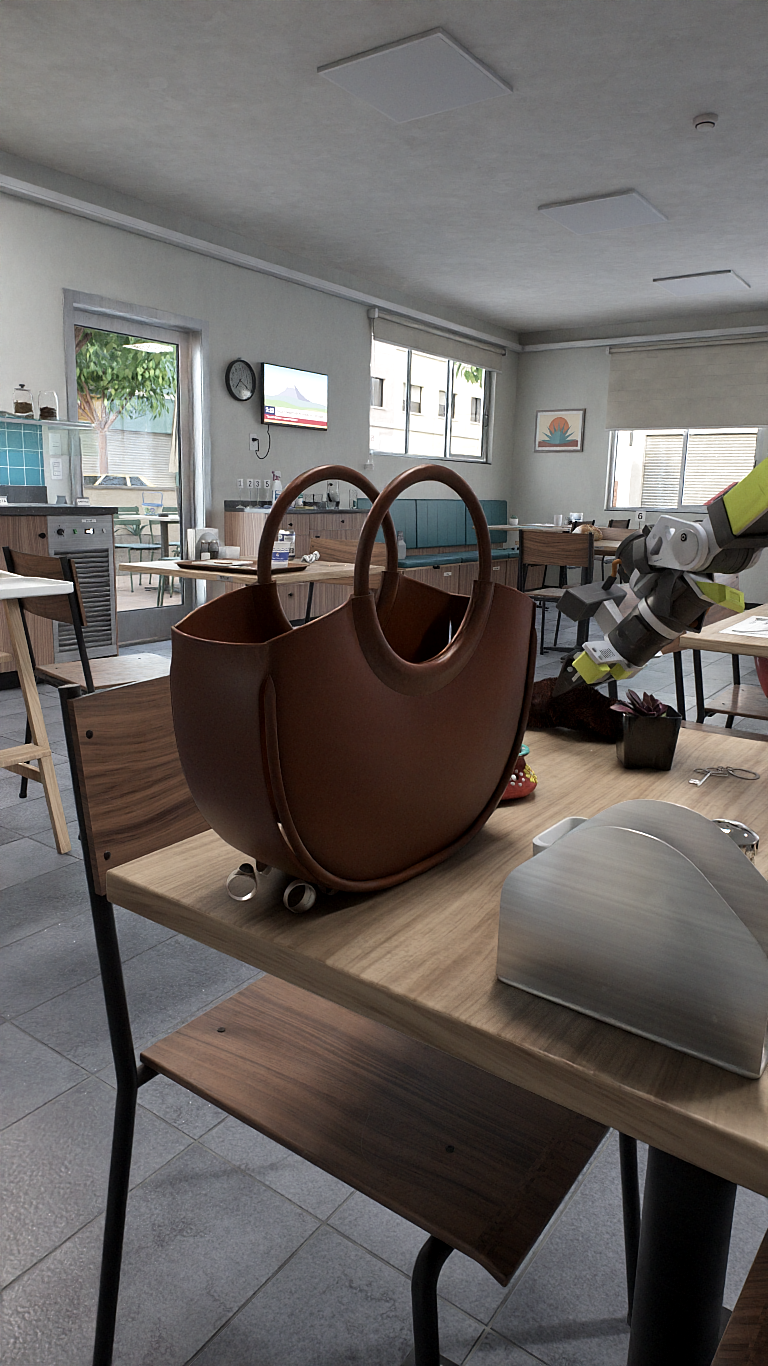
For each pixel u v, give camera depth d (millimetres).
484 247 6192
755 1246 1226
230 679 507
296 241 6154
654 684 4940
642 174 4729
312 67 3624
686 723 2303
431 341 8005
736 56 3452
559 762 923
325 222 5704
